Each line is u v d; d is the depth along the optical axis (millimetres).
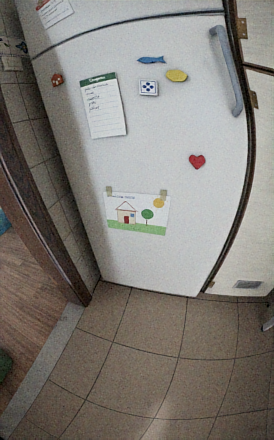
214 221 347
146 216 445
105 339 627
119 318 697
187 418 176
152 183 367
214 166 258
